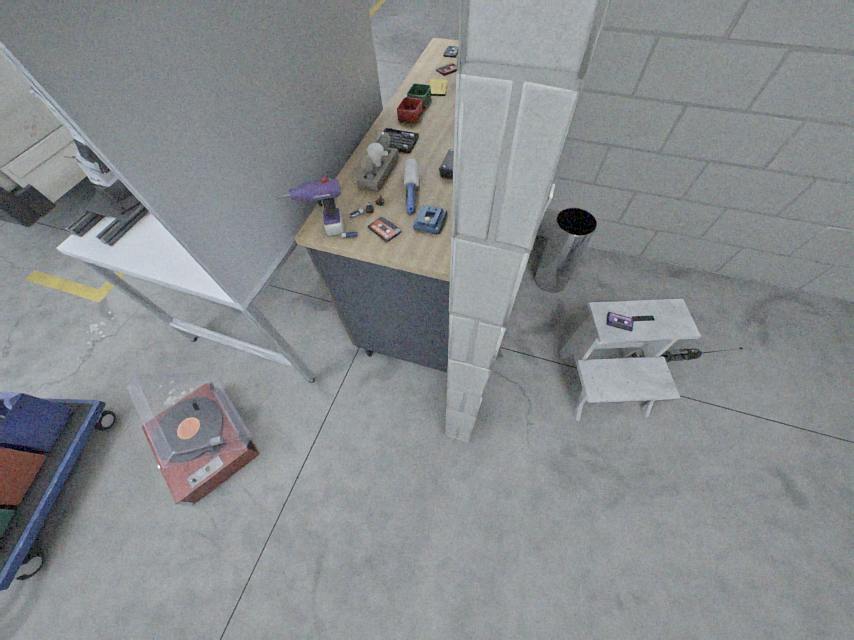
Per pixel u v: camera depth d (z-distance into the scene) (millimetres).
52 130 2040
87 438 1614
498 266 559
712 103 1459
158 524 1542
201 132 870
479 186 443
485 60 325
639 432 1686
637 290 2099
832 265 1884
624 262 2209
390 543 1484
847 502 1516
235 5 864
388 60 3616
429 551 1466
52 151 2056
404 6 4295
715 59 1343
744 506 1518
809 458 1608
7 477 1399
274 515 1548
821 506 1511
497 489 1577
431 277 1118
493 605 1371
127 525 1543
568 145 1785
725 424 1694
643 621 1335
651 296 2075
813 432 1665
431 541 1483
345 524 1523
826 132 1422
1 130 1847
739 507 1517
